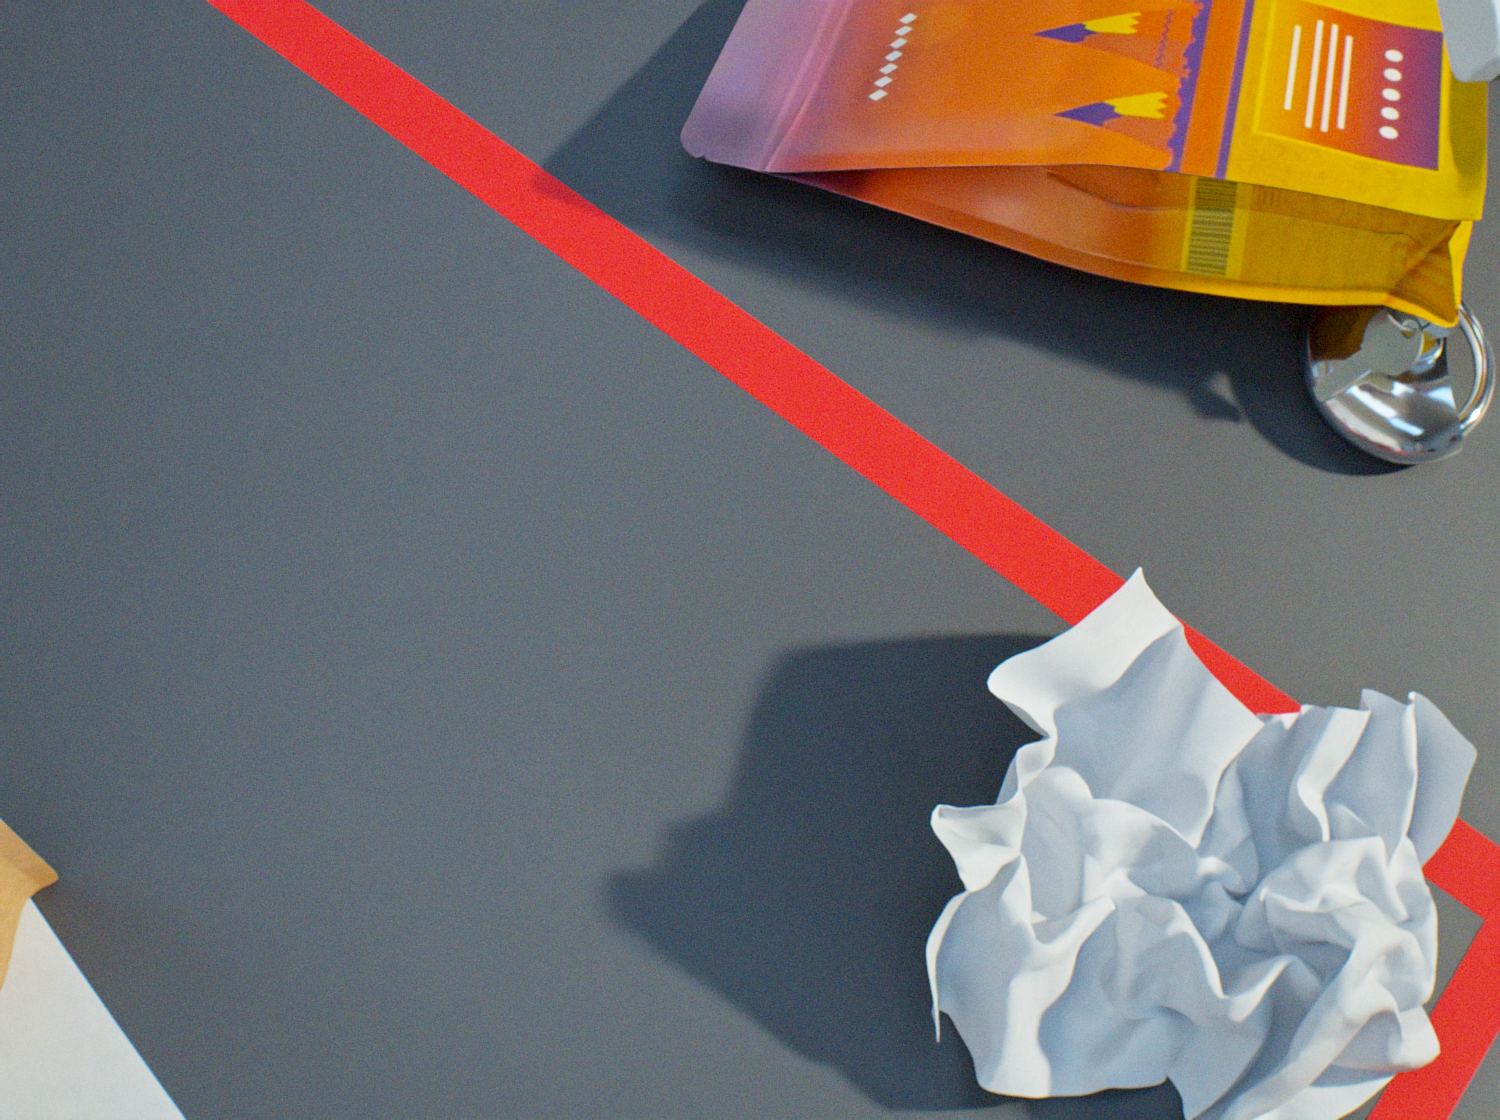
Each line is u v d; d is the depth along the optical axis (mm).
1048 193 608
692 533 601
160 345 640
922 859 548
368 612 593
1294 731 543
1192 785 531
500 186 664
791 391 623
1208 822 538
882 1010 527
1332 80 596
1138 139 580
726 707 574
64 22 706
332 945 543
